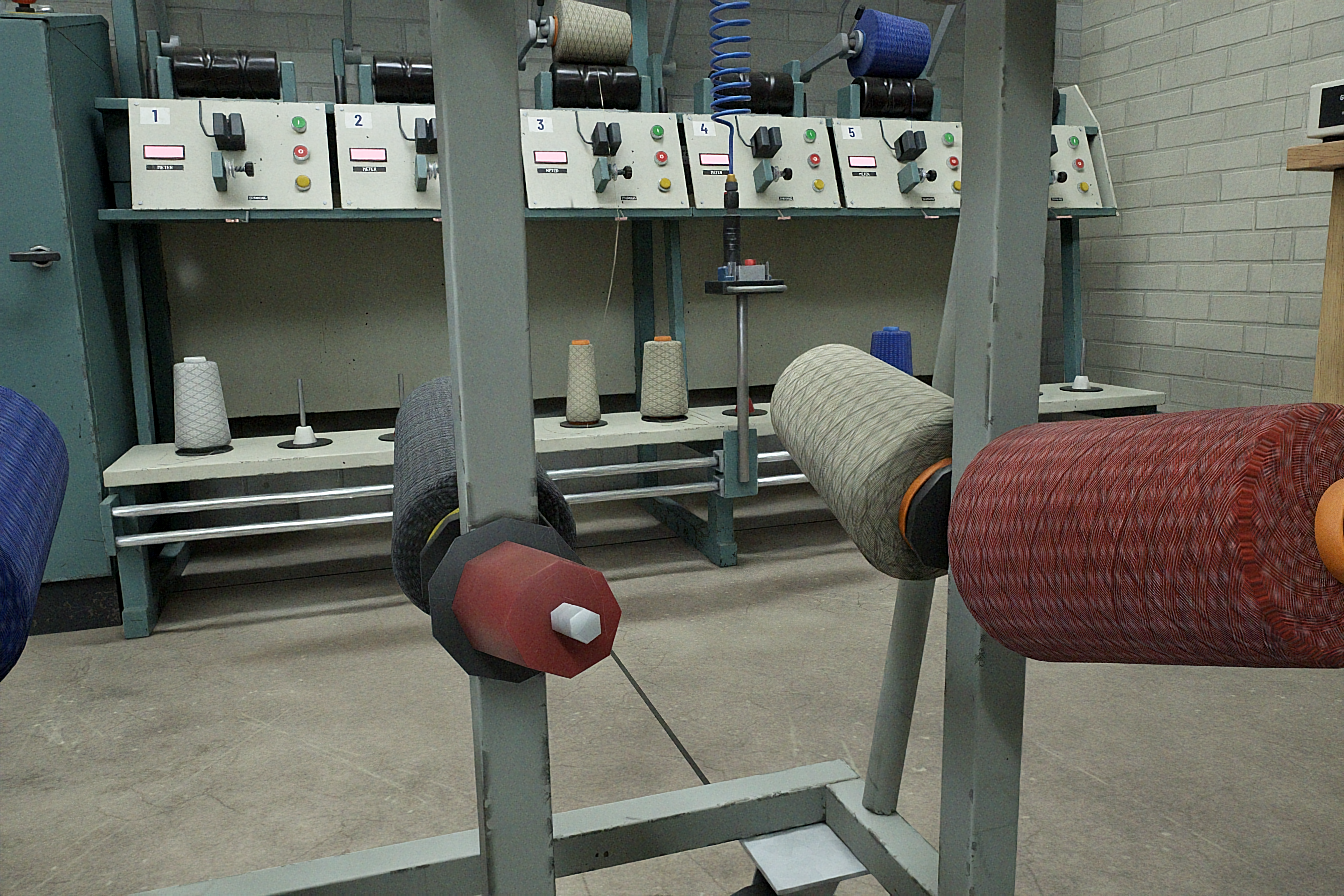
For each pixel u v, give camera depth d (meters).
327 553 2.205
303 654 1.619
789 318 2.632
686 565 2.061
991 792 0.511
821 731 1.314
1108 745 1.259
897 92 2.264
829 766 0.844
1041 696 1.405
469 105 0.375
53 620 1.733
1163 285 2.661
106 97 1.963
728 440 1.920
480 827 0.446
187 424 1.758
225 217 1.812
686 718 1.361
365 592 1.929
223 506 1.670
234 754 1.284
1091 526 0.365
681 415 2.103
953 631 0.514
